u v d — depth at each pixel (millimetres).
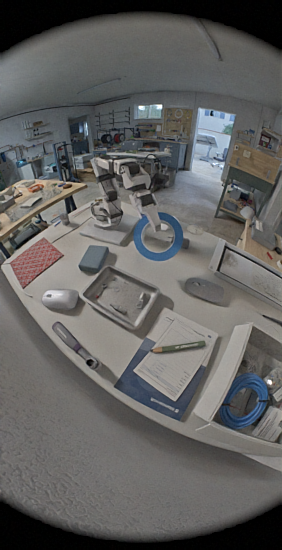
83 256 429
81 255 465
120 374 267
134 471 76
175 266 444
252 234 616
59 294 349
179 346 288
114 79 1400
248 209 1716
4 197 741
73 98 2165
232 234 1822
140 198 312
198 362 272
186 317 347
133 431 197
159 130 3234
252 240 620
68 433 94
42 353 282
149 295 378
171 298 379
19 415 69
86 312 349
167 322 331
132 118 3236
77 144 6329
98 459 76
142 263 448
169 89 2002
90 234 508
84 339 308
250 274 432
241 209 1945
